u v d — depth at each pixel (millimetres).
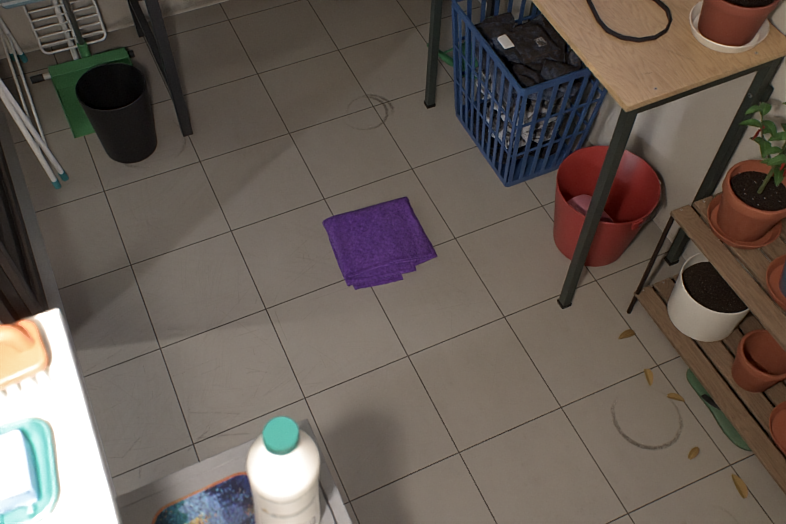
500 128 2614
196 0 3108
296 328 2374
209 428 2202
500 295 2445
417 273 2484
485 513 2086
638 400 2264
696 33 1857
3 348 750
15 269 2070
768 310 1898
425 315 2403
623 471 2153
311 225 2580
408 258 2483
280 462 948
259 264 2495
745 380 2138
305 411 2232
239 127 2806
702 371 2203
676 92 1798
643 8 1934
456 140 2786
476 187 2674
